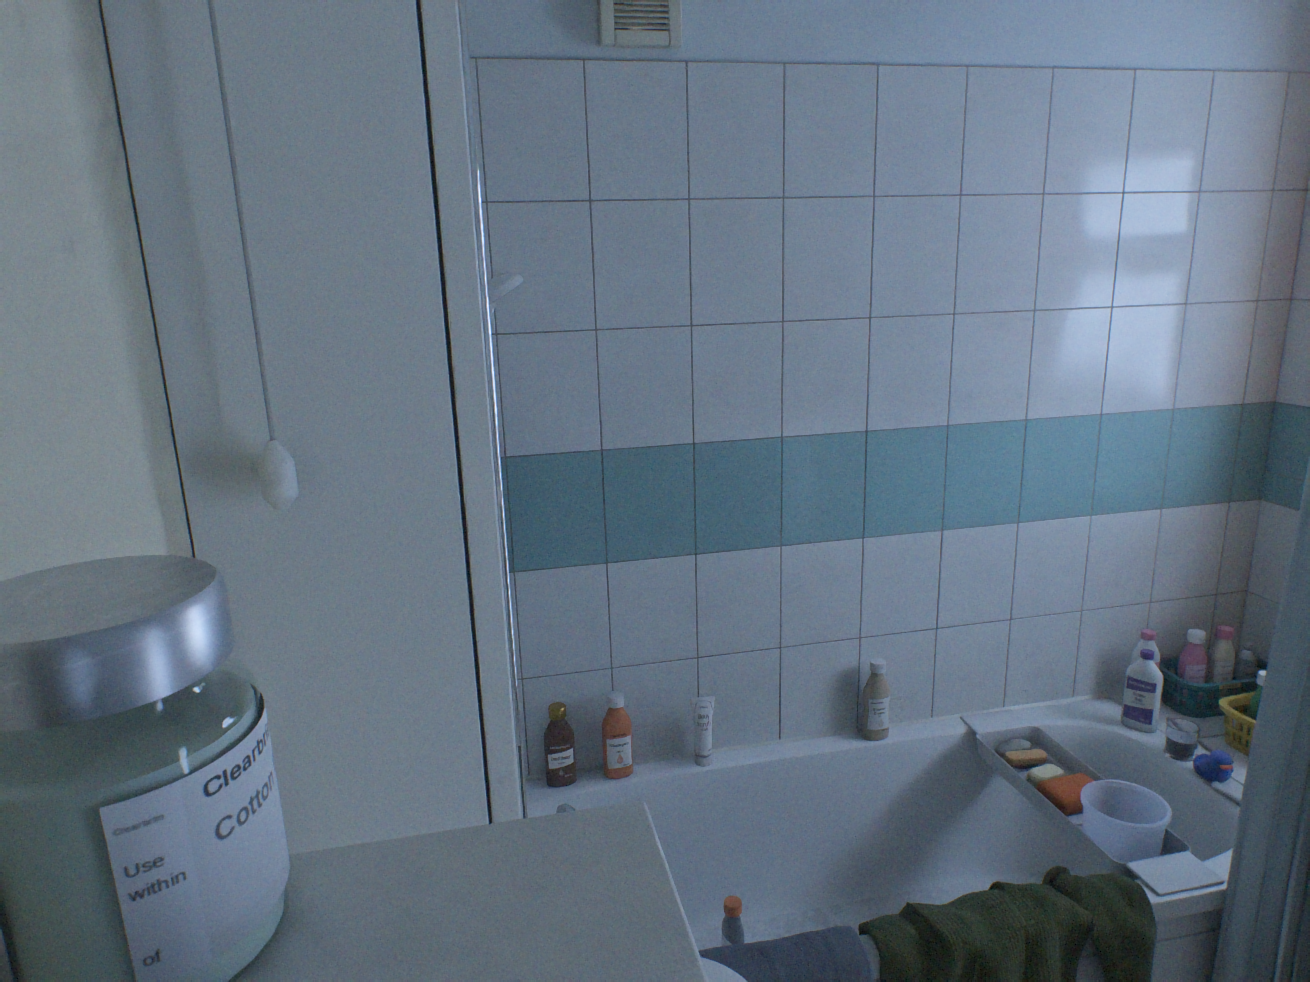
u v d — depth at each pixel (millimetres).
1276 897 1578
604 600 1959
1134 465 2172
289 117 387
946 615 2161
